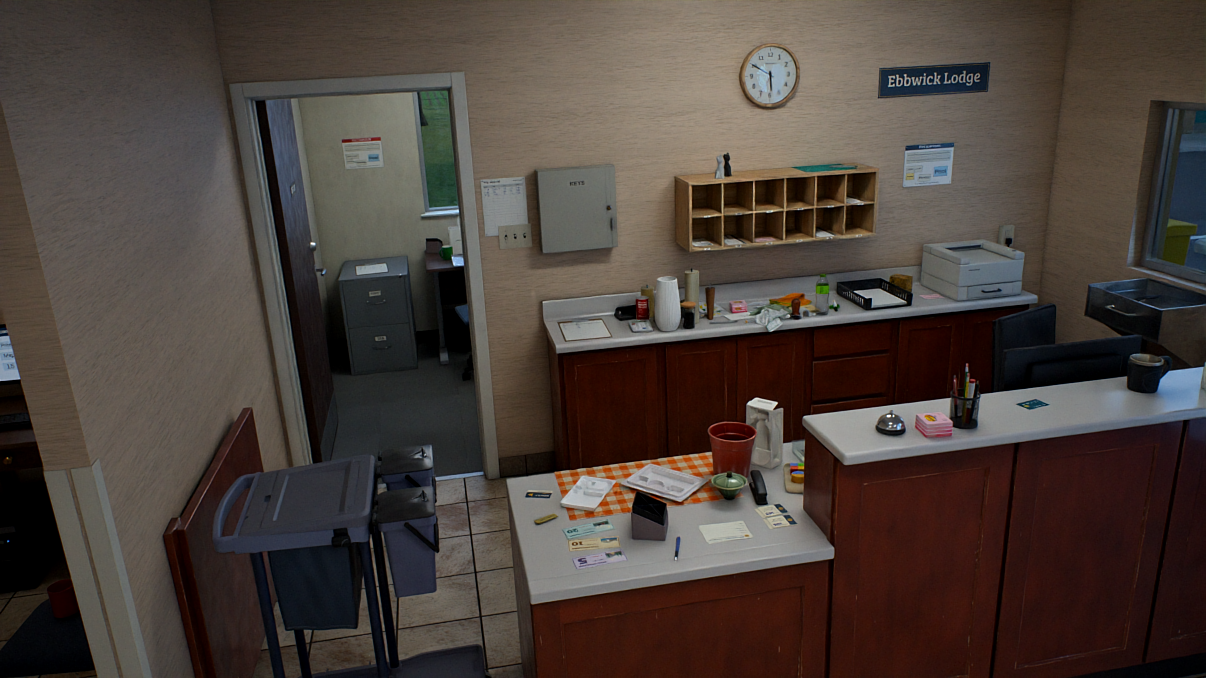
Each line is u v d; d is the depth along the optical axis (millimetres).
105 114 2456
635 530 2715
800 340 4468
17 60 1947
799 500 2910
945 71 4634
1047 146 4880
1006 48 4664
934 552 2744
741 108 4492
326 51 4047
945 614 2827
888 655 2833
